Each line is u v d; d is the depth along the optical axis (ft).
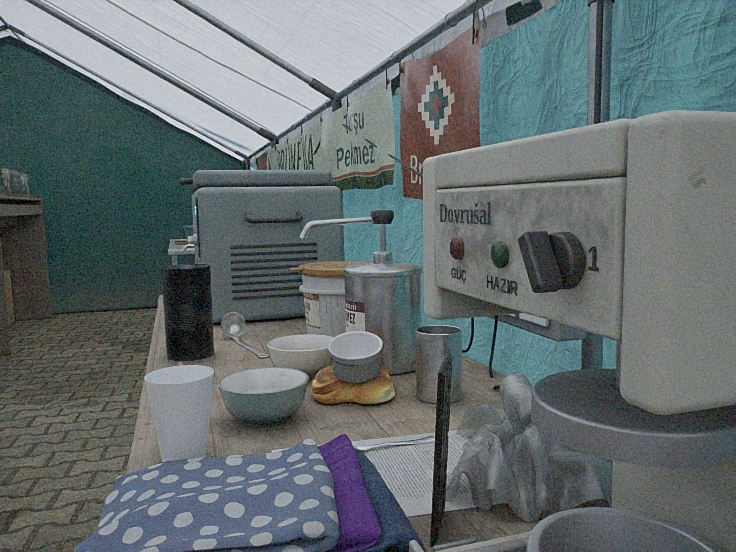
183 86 15.096
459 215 1.332
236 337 4.788
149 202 21.642
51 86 20.272
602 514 1.538
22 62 19.964
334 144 9.652
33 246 19.997
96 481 8.156
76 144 20.753
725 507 1.425
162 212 21.847
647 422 1.133
